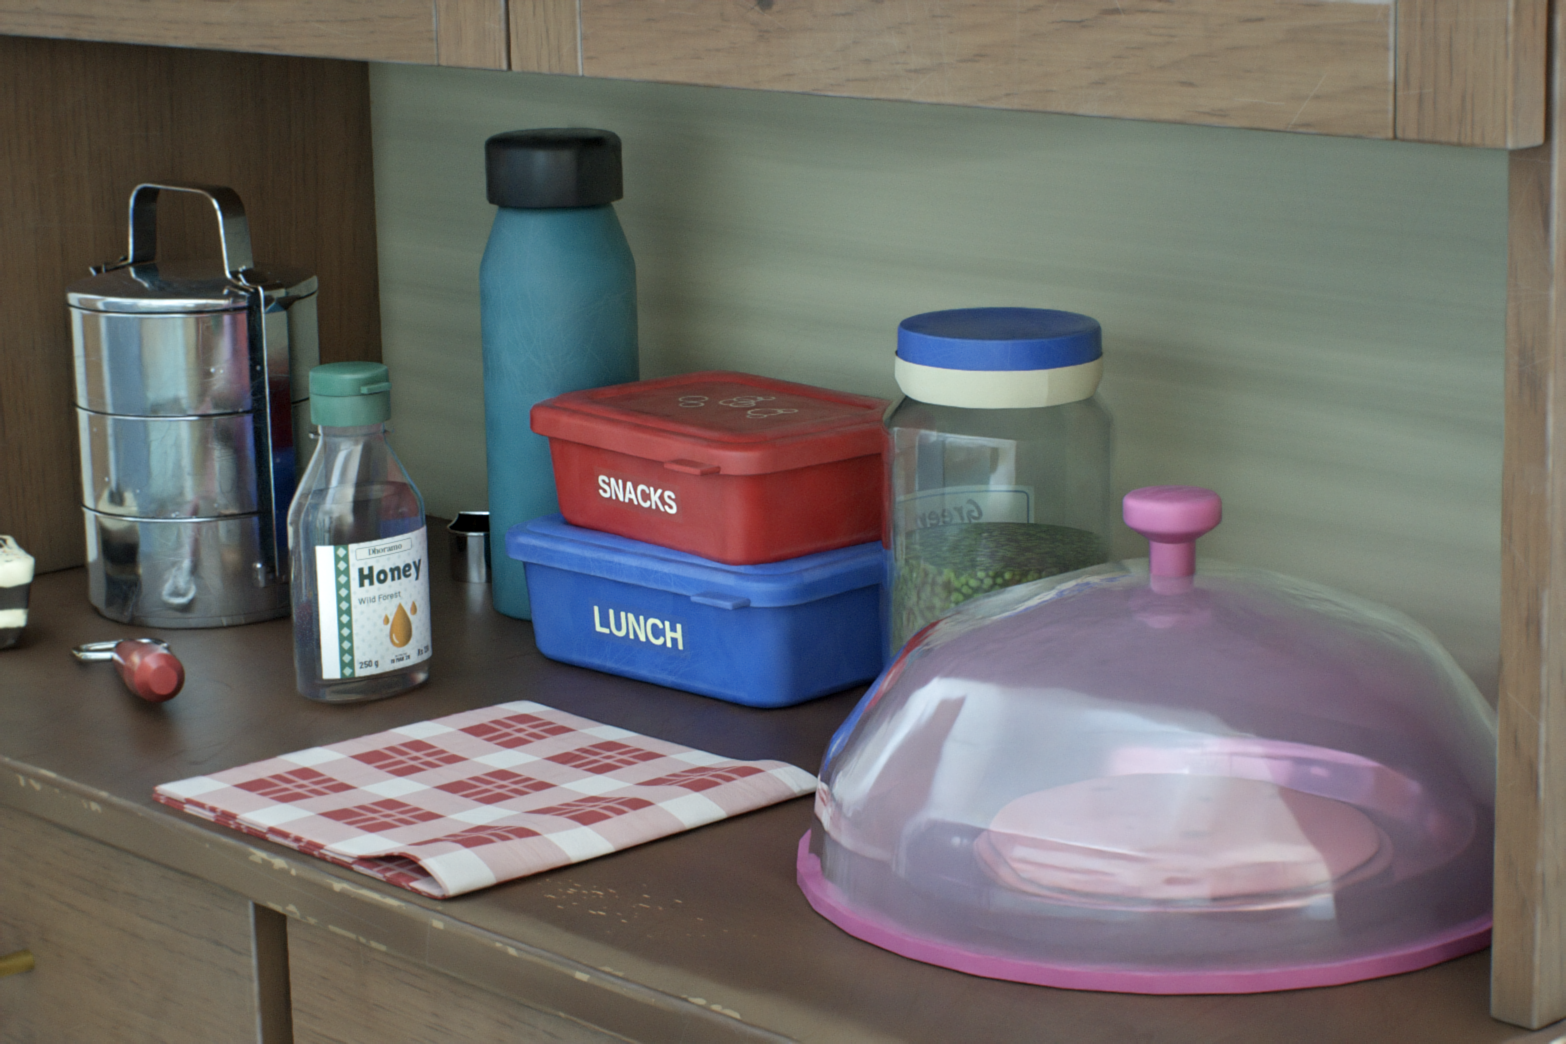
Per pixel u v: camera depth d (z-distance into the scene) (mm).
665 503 1479
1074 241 1494
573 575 1524
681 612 1481
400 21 1383
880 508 1487
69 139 1721
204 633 1621
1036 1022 1102
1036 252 1511
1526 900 1076
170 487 1611
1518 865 1076
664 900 1228
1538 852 1070
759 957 1168
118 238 1748
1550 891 1076
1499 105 1011
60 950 1437
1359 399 1396
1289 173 1403
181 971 1370
